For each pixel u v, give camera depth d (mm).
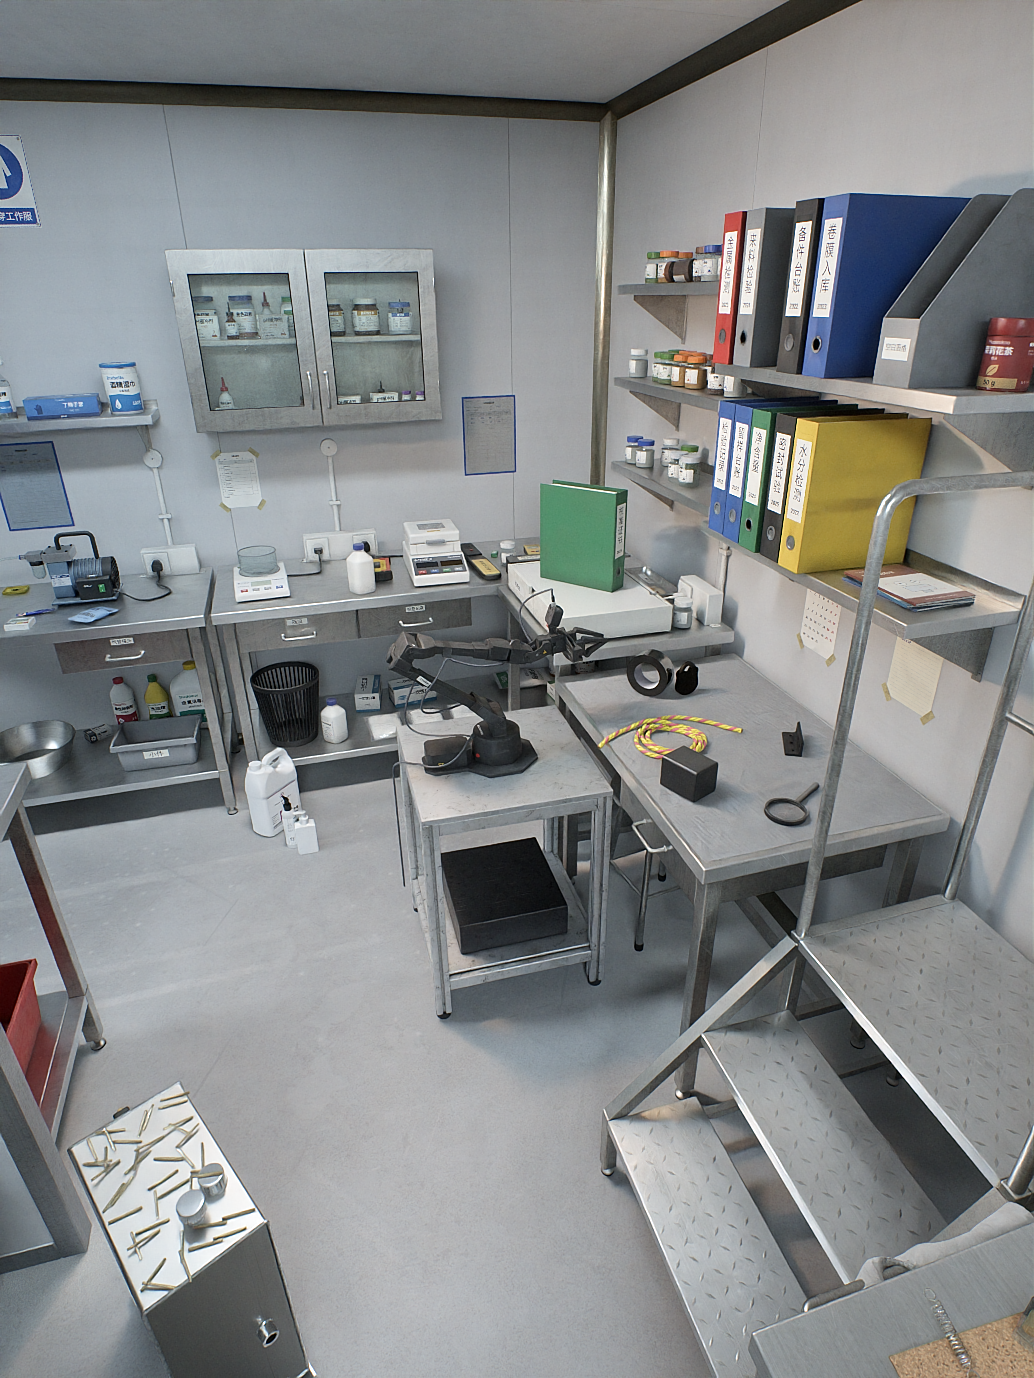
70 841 2903
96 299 2704
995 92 1423
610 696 2252
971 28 1449
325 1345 1488
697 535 2737
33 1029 1860
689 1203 1527
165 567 3021
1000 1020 1418
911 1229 1287
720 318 1871
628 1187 1755
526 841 2475
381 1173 1789
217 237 2727
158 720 3070
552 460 3408
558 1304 1548
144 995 2256
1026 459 1450
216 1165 1278
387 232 2866
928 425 1665
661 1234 1476
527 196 2944
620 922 2506
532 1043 2102
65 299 2679
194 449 2995
